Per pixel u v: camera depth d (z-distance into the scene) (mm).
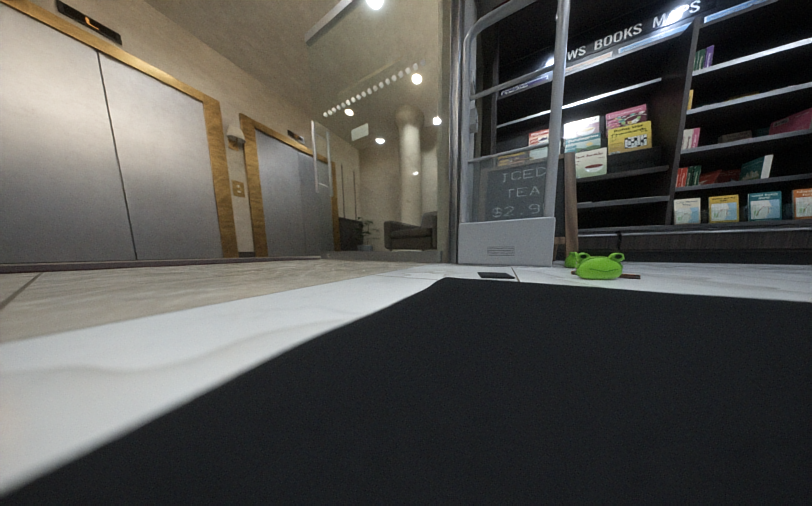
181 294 298
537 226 734
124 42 1390
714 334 146
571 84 1264
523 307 216
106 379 100
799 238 841
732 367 105
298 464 58
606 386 90
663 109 1064
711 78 994
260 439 65
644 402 81
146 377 102
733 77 988
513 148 1537
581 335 145
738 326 161
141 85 1449
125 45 1394
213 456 60
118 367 111
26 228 1119
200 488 52
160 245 1560
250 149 2063
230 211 1933
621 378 96
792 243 850
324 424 71
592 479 54
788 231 851
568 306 220
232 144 1950
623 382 93
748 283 382
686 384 91
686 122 1064
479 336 143
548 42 1383
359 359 113
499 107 1466
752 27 943
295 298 271
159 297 279
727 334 146
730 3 1026
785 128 926
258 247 2167
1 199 1061
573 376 98
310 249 2779
